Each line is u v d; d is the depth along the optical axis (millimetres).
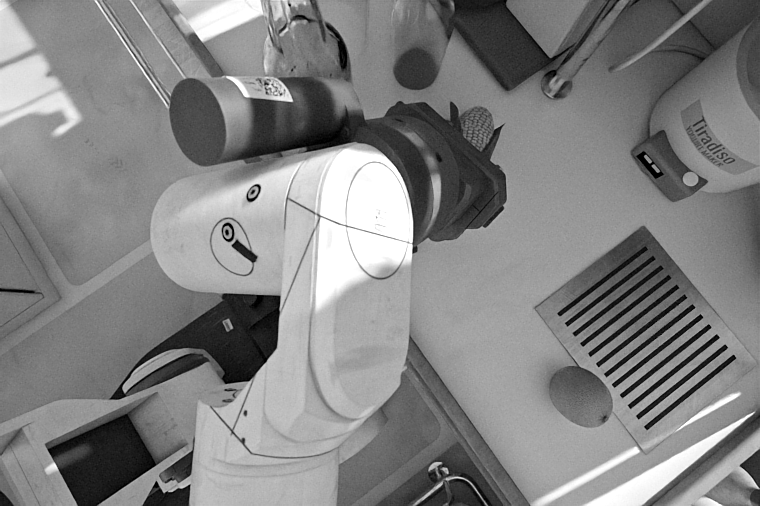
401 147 239
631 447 421
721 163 393
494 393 429
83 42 1474
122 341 1325
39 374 1312
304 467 177
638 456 420
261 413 162
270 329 1138
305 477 177
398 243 193
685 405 425
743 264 447
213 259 196
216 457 173
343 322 159
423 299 444
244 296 1093
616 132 469
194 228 199
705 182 423
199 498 176
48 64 1463
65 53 1468
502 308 442
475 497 1254
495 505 1250
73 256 1365
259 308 1125
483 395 429
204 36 489
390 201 188
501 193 340
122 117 1433
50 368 1315
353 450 1084
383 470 1266
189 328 1161
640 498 414
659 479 417
